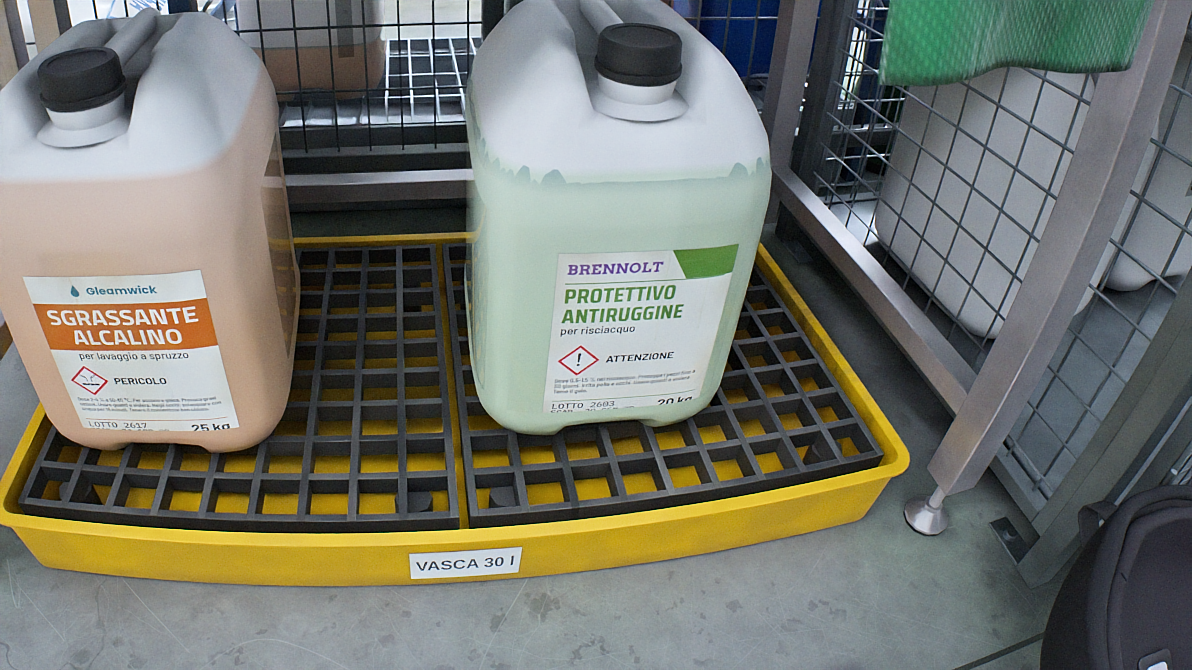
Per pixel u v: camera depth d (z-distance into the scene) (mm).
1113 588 311
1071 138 593
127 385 554
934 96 722
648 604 555
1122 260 731
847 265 760
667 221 514
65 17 856
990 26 239
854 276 744
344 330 819
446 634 541
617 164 503
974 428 517
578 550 570
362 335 783
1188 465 487
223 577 574
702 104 511
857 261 743
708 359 583
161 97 502
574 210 511
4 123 486
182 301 522
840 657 474
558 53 531
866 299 718
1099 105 401
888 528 587
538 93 521
